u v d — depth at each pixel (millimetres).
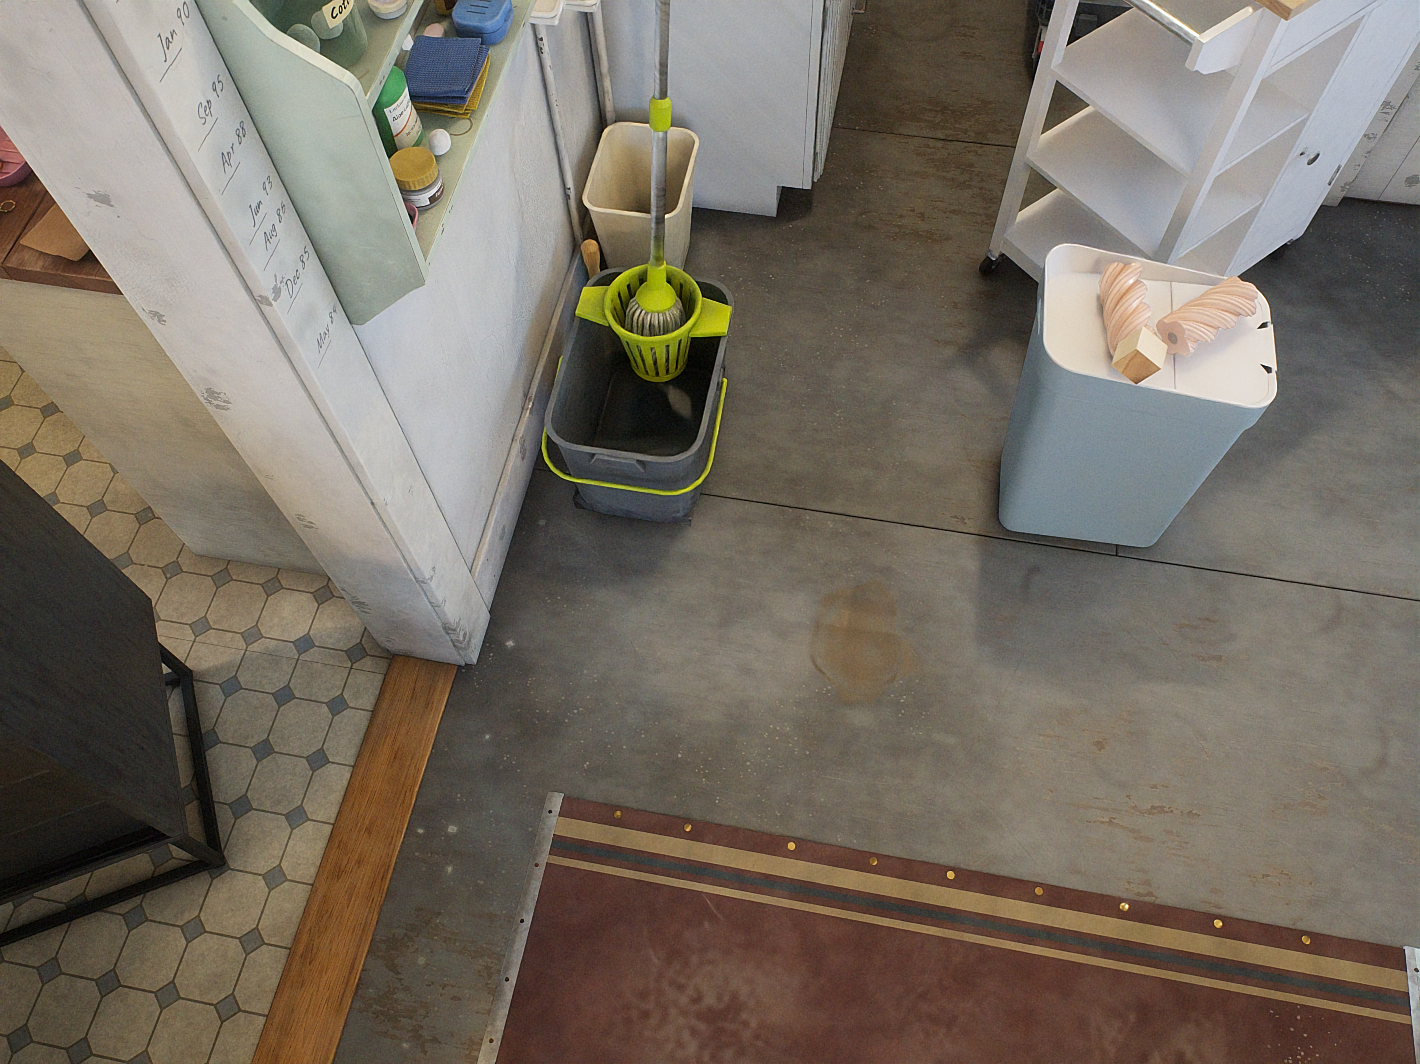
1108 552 2143
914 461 2249
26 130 1010
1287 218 2278
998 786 1933
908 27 2869
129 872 1897
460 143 1365
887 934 1818
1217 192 2120
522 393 2161
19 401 2370
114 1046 1769
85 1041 1773
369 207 1183
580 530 2191
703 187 2532
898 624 2081
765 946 1813
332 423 1380
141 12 916
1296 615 2072
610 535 2185
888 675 2034
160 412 1705
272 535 2034
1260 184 2099
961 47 2828
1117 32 2040
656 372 2195
